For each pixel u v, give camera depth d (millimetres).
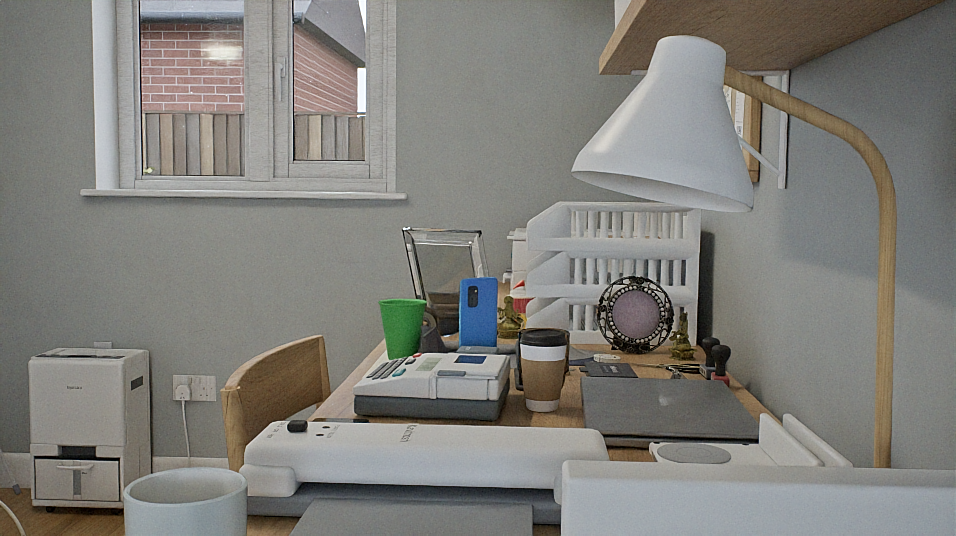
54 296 3087
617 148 599
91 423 2848
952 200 786
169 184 3209
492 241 2996
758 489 567
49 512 2909
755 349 1455
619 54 1148
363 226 3014
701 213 1926
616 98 2939
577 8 2922
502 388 1245
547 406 1255
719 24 930
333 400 1314
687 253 1784
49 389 2846
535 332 1281
